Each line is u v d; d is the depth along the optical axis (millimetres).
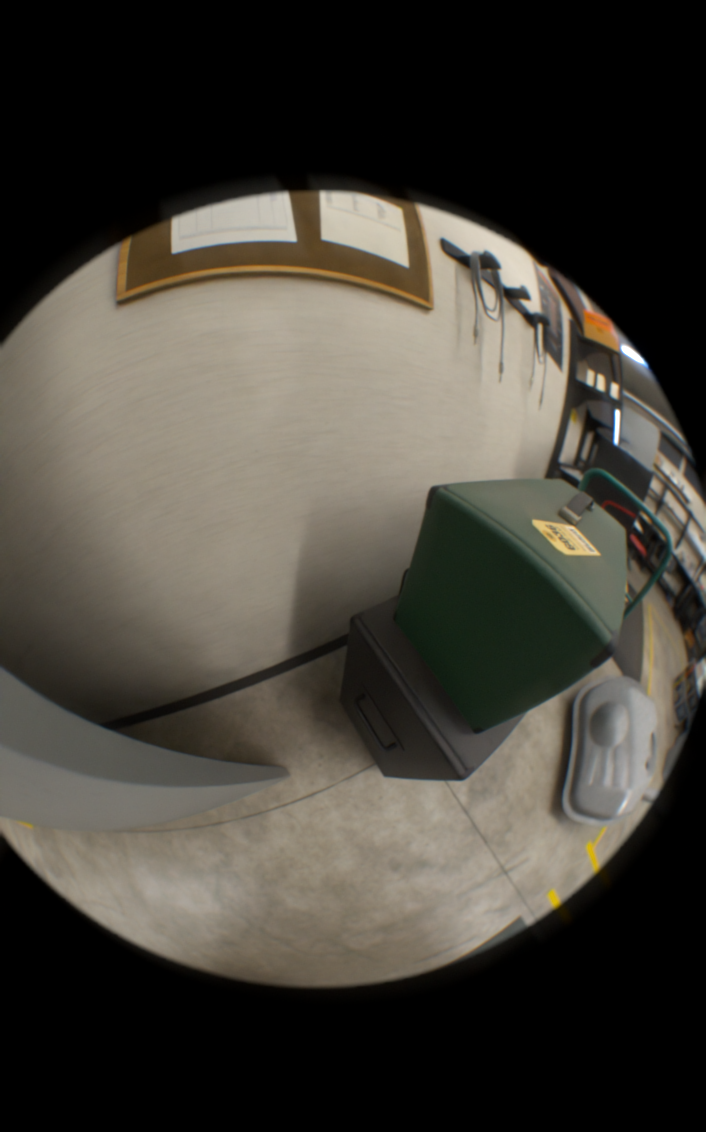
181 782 143
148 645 528
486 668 206
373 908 256
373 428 413
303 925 205
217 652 677
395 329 256
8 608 224
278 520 478
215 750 721
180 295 109
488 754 224
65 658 397
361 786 628
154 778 114
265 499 432
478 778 567
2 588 196
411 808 545
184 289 103
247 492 406
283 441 367
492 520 165
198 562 454
